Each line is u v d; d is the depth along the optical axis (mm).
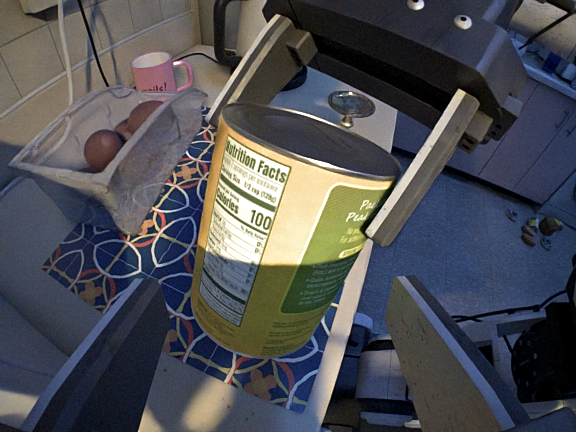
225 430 218
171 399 229
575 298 237
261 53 115
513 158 1516
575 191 1444
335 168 80
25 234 319
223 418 225
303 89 602
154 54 489
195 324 278
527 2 247
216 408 230
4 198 353
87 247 320
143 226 348
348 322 295
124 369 58
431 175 86
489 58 71
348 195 86
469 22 73
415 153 1803
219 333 124
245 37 516
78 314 267
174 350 259
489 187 1833
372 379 519
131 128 354
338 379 866
